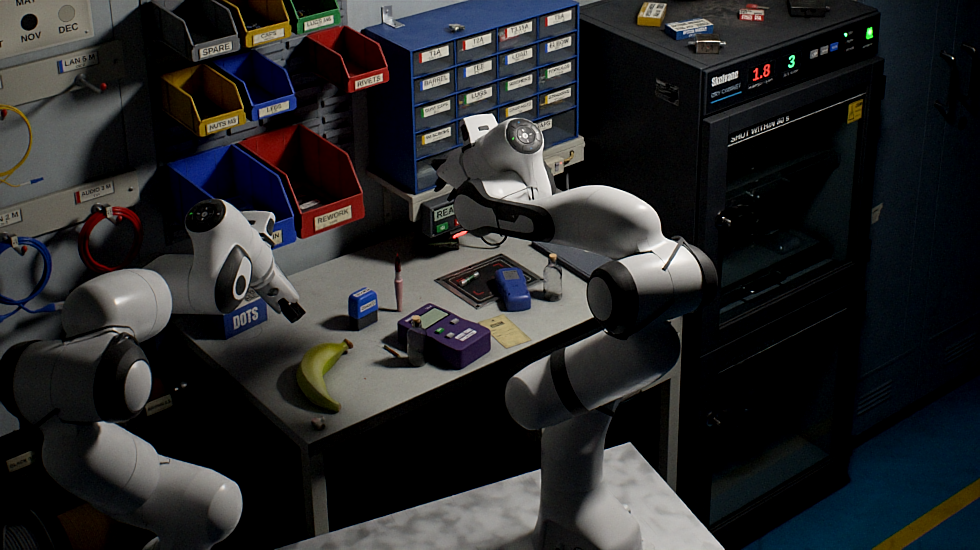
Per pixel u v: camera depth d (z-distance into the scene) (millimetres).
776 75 3387
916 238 4100
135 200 3043
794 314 3669
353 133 3359
